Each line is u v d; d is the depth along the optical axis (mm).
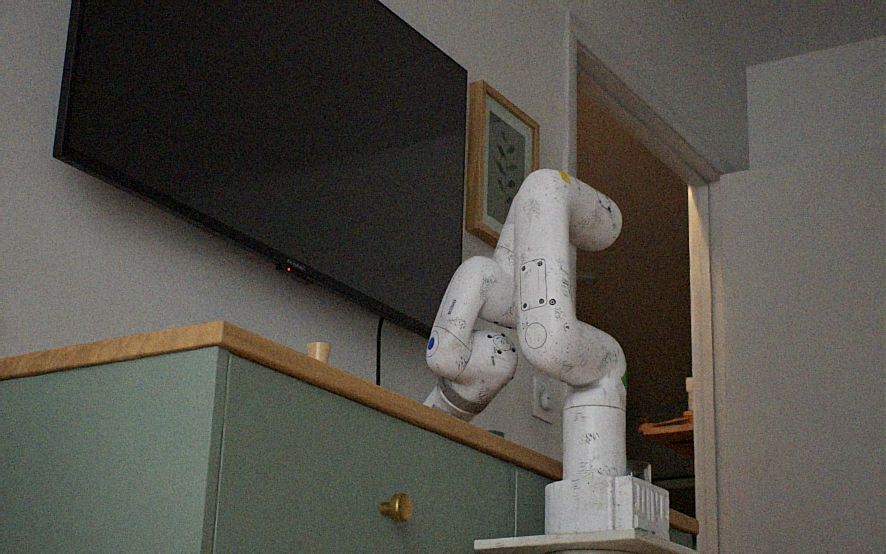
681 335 7139
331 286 2348
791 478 3810
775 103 4438
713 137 4188
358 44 2519
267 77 2282
